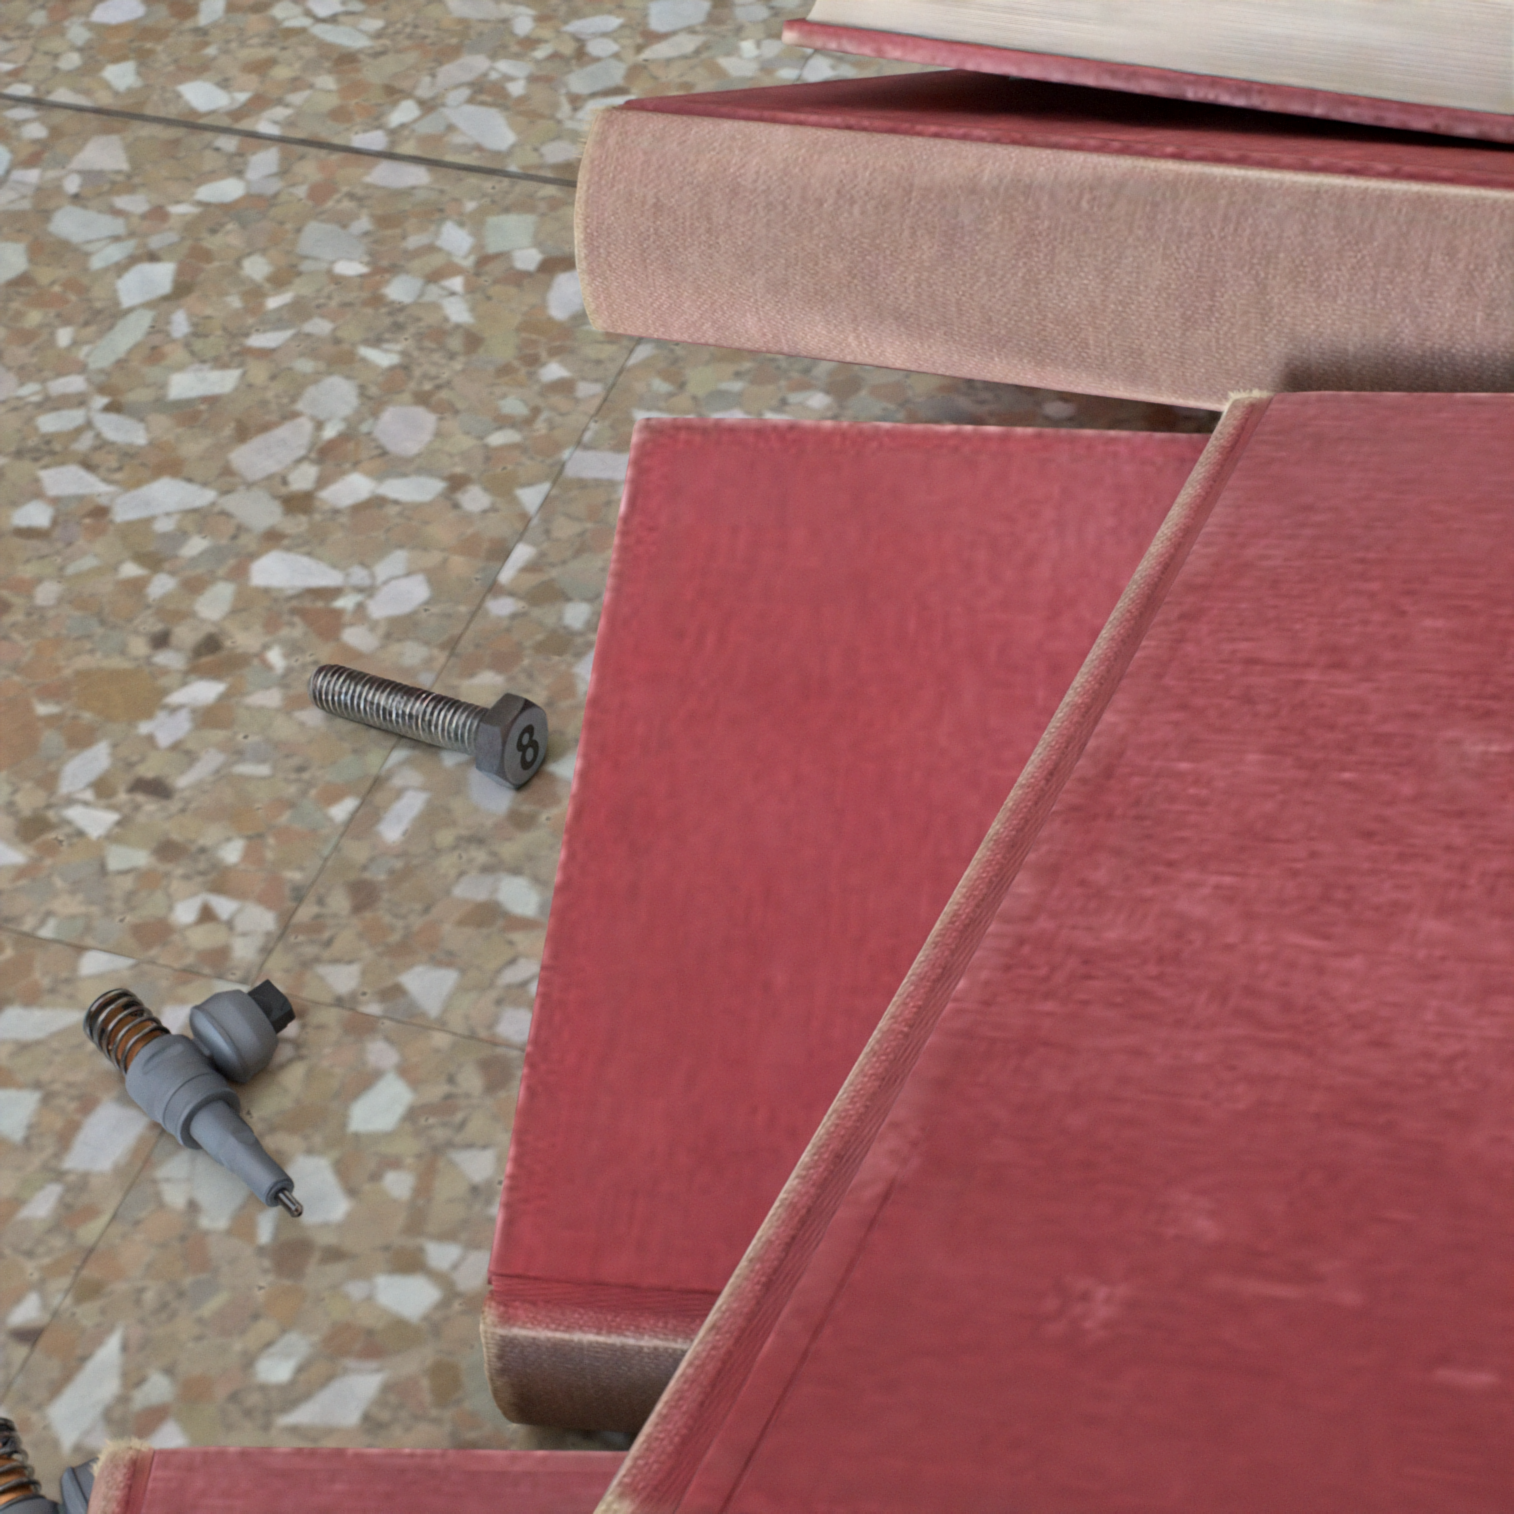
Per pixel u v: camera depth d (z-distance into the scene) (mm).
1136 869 363
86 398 617
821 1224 330
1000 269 472
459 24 694
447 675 559
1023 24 497
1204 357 461
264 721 554
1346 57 484
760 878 451
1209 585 405
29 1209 487
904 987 356
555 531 582
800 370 608
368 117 673
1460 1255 306
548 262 636
